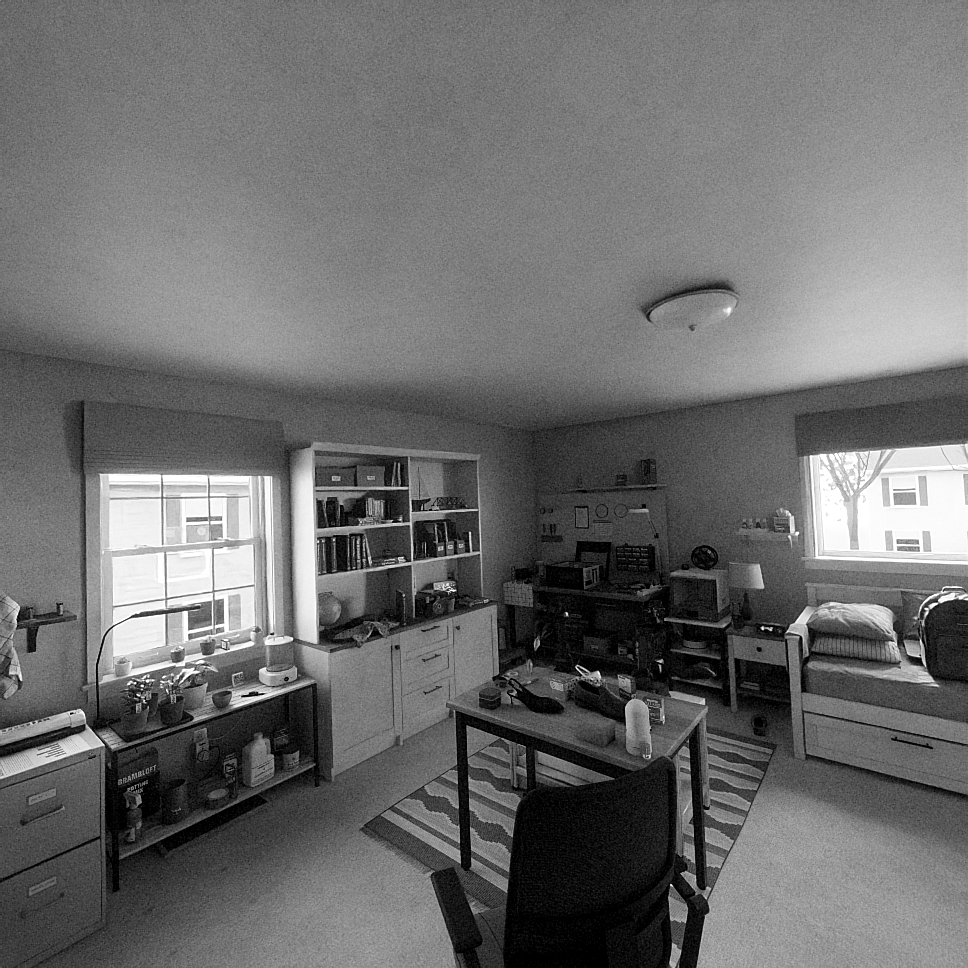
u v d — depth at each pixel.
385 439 3.909
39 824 1.813
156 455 2.642
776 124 1.049
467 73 0.895
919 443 3.383
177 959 1.793
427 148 1.080
